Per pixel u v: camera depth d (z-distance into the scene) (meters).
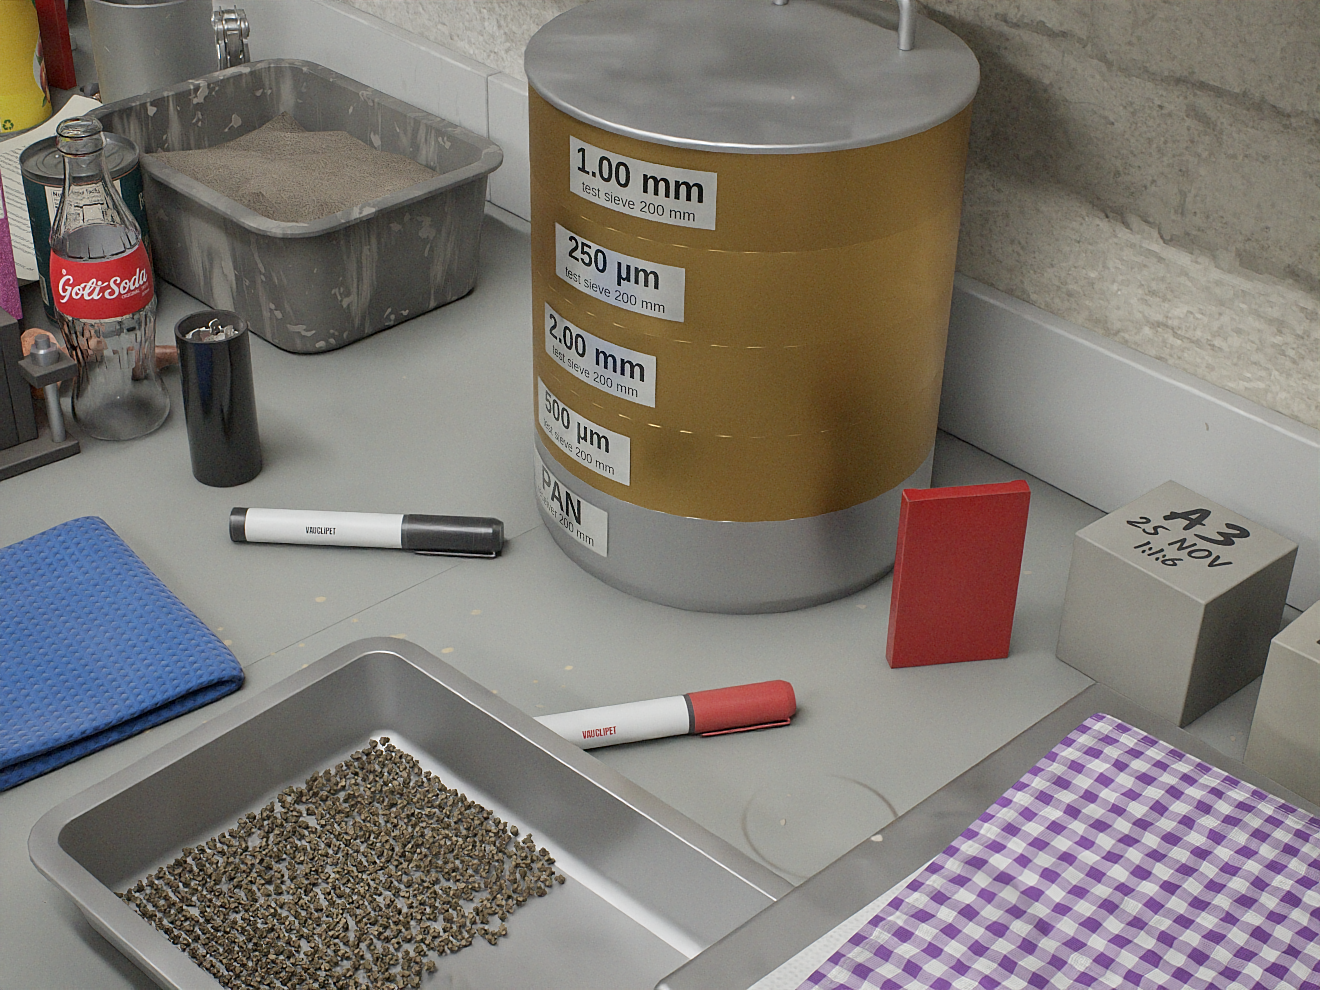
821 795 0.846
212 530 1.006
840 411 0.899
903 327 0.897
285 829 0.819
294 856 0.803
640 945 0.768
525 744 0.806
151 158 1.172
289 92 1.311
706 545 0.929
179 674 0.886
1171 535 0.891
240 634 0.934
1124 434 1.004
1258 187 0.913
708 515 0.920
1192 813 0.693
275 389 1.126
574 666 0.918
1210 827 0.687
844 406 0.898
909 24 0.904
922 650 0.917
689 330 0.870
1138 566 0.870
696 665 0.920
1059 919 0.649
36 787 0.841
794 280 0.854
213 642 0.910
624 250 0.864
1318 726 0.827
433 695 0.840
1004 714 0.894
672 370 0.883
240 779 0.818
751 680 0.911
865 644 0.936
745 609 0.953
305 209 1.196
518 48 1.283
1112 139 0.964
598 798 0.784
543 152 0.886
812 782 0.853
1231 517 0.904
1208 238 0.944
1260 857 0.675
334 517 0.988
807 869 0.808
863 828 0.829
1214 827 0.687
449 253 1.191
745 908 0.743
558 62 0.891
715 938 0.759
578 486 0.951
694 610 0.956
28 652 0.900
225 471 1.034
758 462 0.903
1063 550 1.005
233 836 0.813
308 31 1.430
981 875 0.665
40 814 0.827
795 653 0.929
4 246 1.116
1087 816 0.691
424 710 0.847
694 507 0.919
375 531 0.984
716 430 0.894
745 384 0.880
